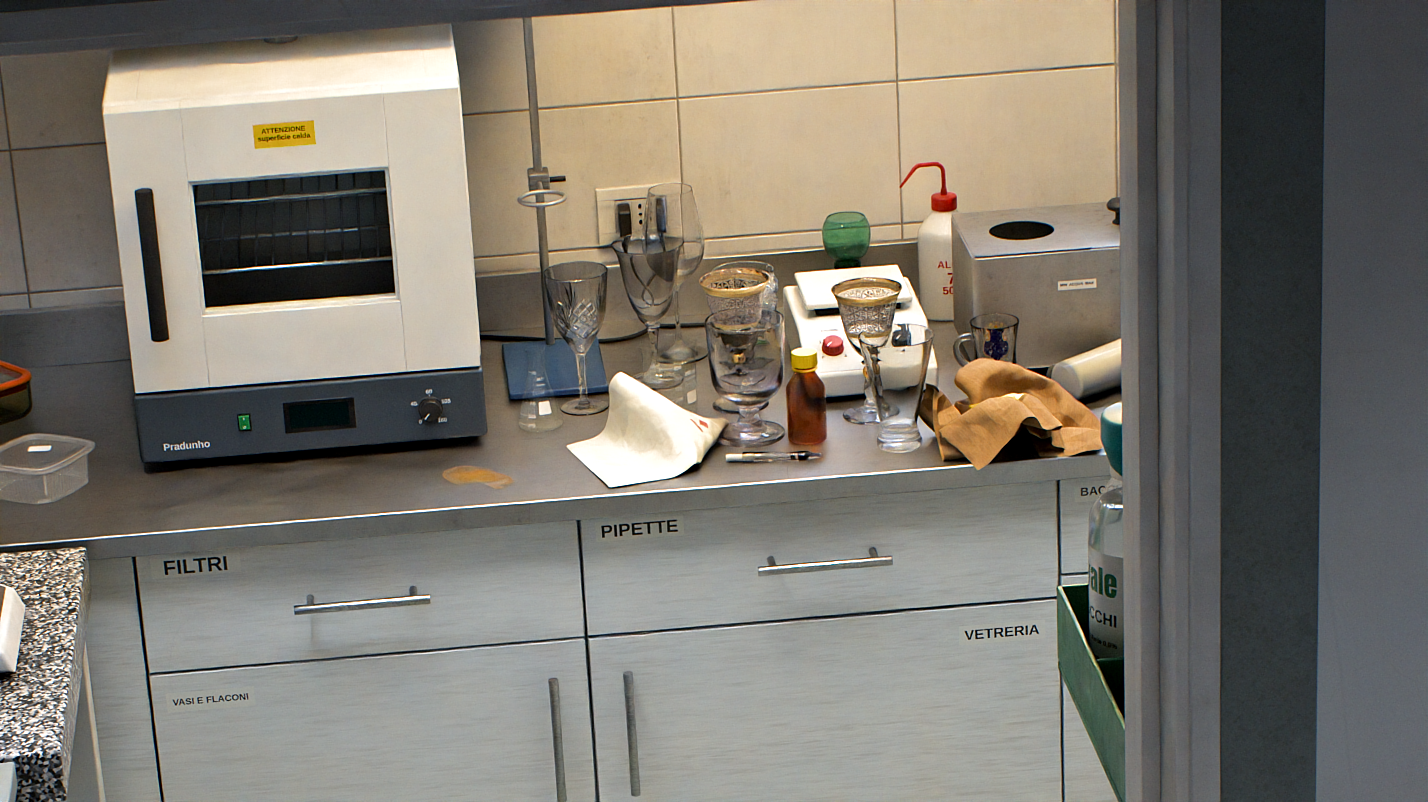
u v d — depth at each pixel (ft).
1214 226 7.586
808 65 18.022
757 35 17.947
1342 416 7.800
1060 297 17.222
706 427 16.668
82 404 17.732
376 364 16.748
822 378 17.127
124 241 16.443
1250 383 7.715
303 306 16.632
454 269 16.608
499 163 18.088
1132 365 8.159
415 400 16.826
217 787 16.844
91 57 17.738
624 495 16.344
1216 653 7.949
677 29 17.906
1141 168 7.708
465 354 16.762
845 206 18.305
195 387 16.723
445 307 16.671
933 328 18.021
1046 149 18.274
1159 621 8.103
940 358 17.643
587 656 16.810
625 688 16.665
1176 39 7.452
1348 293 7.698
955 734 17.028
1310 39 7.446
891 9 17.949
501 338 18.205
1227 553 7.856
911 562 16.689
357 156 16.379
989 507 16.617
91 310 18.143
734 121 18.099
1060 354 17.328
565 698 16.810
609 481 16.433
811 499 16.418
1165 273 7.721
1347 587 7.950
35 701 14.732
